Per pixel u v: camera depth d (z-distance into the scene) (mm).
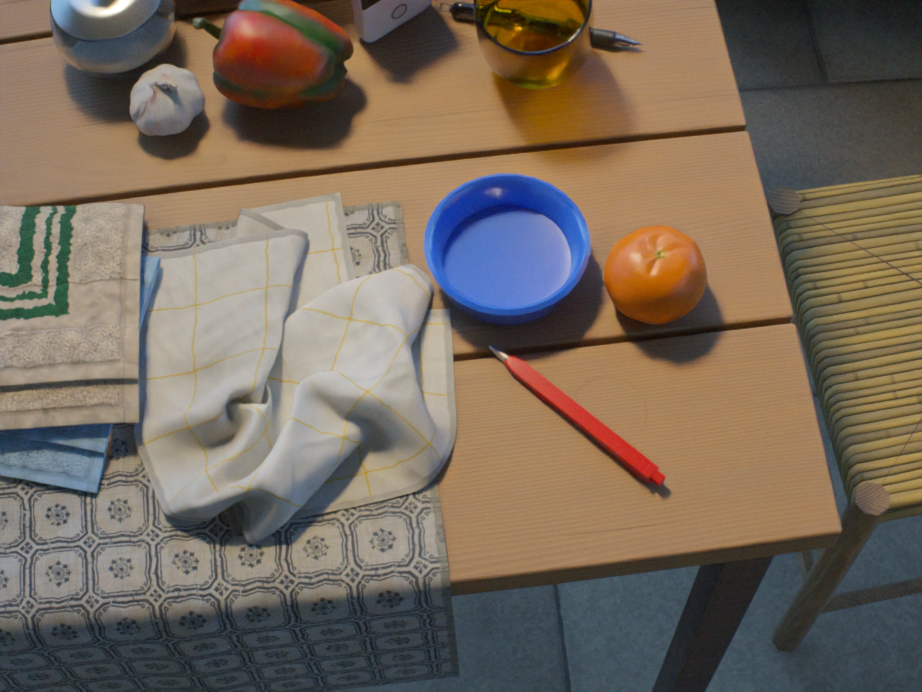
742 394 1001
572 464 982
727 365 1010
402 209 1064
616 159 1079
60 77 1119
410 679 1115
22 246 1017
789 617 1507
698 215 1059
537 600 1605
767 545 960
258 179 1081
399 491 973
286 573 948
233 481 964
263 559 953
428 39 1126
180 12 1143
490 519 967
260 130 1094
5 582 947
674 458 983
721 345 1017
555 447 987
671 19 1132
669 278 982
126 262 1013
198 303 1031
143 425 989
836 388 1309
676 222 1057
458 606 1603
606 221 1058
